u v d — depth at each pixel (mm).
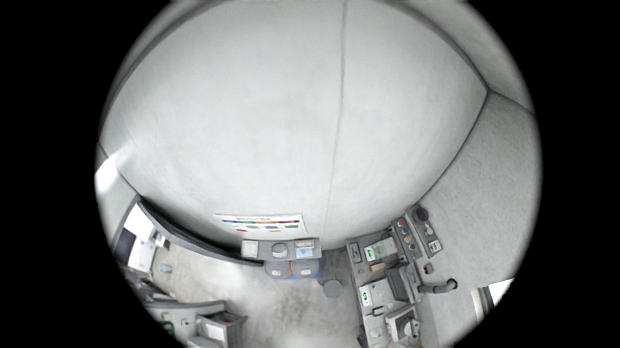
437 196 717
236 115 256
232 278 1328
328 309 1117
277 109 270
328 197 579
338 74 228
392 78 234
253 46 153
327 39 167
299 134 330
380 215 942
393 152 426
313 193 538
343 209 705
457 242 438
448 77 201
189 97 178
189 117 213
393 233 1310
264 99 246
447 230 562
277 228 773
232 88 207
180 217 657
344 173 471
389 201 757
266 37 146
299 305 1163
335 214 741
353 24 140
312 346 554
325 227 908
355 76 233
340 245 1766
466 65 141
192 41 85
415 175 581
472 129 368
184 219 686
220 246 1521
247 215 628
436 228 680
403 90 257
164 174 313
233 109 243
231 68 173
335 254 1901
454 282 306
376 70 221
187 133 241
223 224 735
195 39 85
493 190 238
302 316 1008
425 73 210
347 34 159
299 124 309
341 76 232
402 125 342
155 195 402
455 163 544
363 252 1259
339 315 1020
